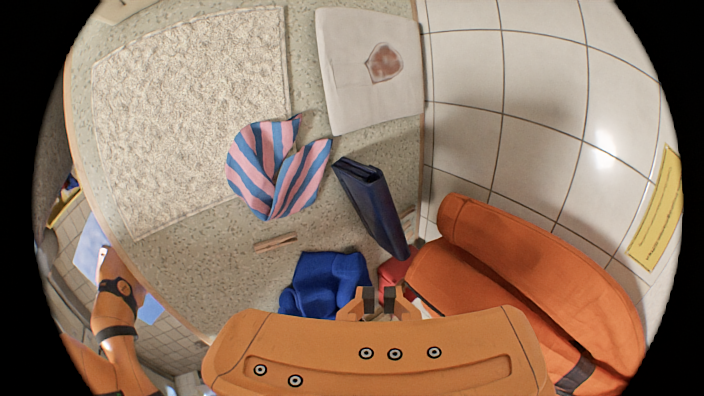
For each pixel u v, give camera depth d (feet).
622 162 0.320
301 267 1.155
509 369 0.193
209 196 0.705
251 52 0.572
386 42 0.822
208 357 0.221
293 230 1.048
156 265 0.613
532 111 0.708
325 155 0.942
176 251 0.675
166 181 0.560
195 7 0.327
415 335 0.316
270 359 0.267
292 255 1.105
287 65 0.694
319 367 0.261
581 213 0.617
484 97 0.912
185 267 0.724
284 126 0.751
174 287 0.701
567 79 0.453
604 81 0.264
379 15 0.717
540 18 0.378
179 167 0.581
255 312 0.379
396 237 1.031
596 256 0.540
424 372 0.242
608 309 0.260
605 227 0.477
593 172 0.503
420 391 0.209
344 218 1.233
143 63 0.305
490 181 1.109
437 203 1.577
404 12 0.850
